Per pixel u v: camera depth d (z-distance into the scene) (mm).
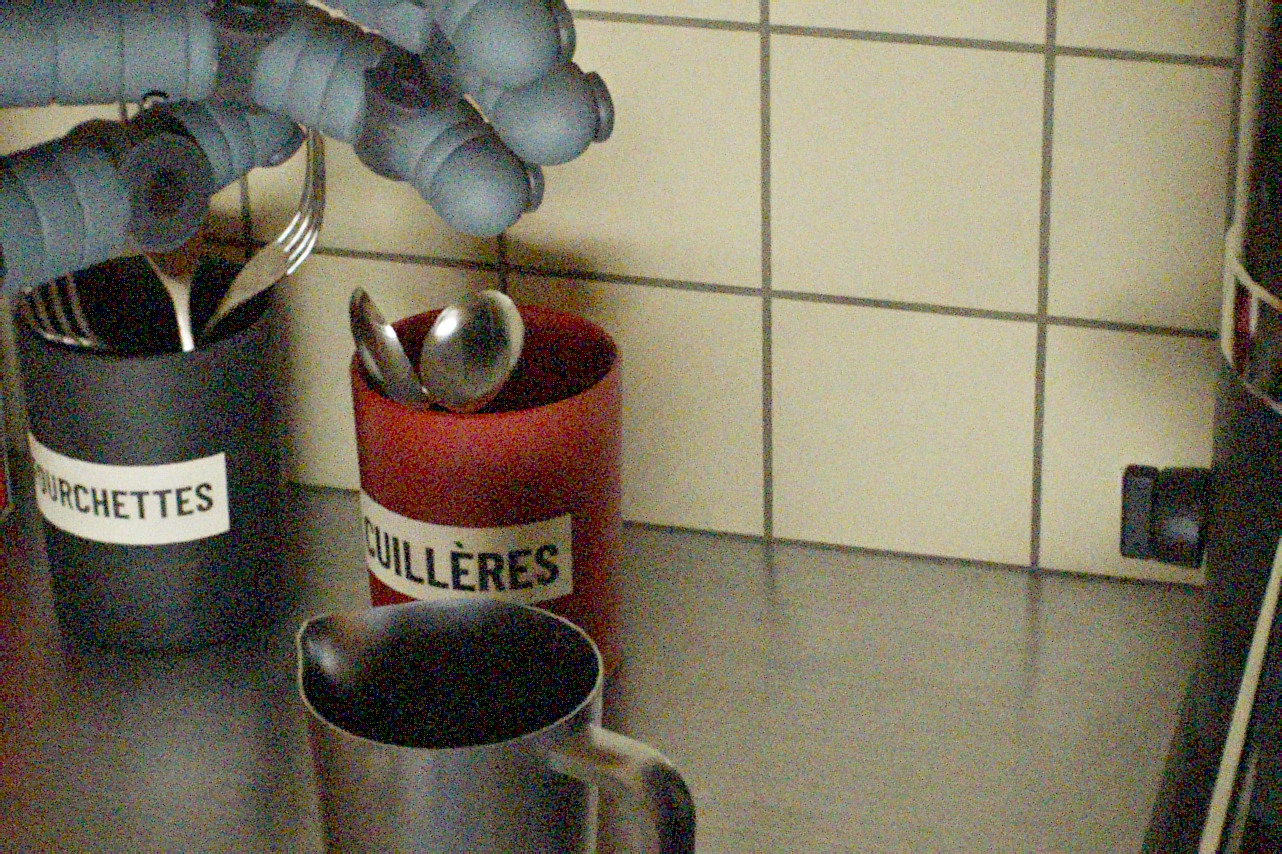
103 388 1188
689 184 1248
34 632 1252
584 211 1265
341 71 477
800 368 1268
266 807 1143
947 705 1191
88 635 1242
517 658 1051
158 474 1202
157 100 480
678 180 1249
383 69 477
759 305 1261
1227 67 1174
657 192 1253
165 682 1217
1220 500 1056
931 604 1255
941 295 1239
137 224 486
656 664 1221
